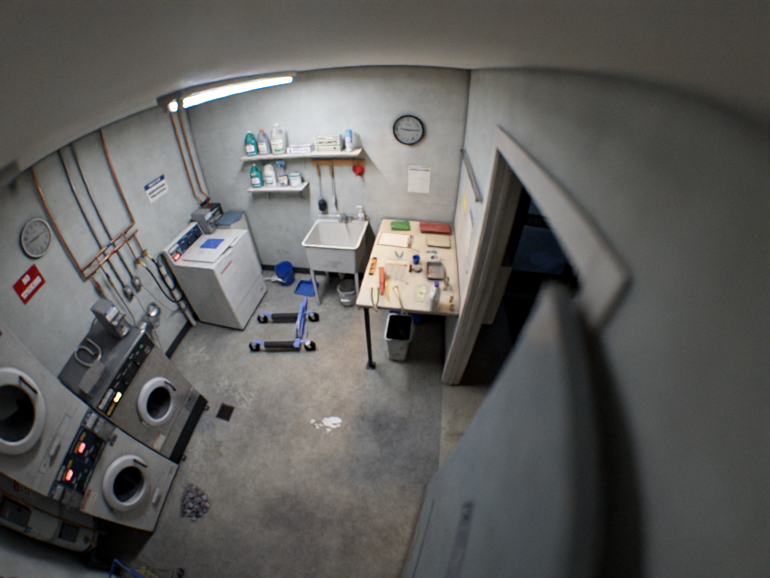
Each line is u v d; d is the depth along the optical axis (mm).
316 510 1669
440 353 2779
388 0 157
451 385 2502
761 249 108
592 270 428
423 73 2016
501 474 449
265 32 233
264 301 3342
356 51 635
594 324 406
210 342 2837
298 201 3030
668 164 238
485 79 1398
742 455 87
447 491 935
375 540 1511
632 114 294
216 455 1914
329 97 2252
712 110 140
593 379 397
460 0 145
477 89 1672
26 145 221
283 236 3381
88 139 1333
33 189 942
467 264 1903
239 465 1879
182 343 2800
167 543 1227
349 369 2649
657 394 240
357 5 170
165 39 139
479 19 198
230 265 2648
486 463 573
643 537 164
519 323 3035
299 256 3557
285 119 2425
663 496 168
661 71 157
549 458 295
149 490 1366
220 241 2684
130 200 1952
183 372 2512
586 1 85
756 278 115
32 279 1031
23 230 901
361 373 2617
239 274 2824
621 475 258
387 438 2136
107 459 1073
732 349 138
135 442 1356
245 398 2363
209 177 2936
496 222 1394
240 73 915
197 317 3115
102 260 1699
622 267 350
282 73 1599
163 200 2380
